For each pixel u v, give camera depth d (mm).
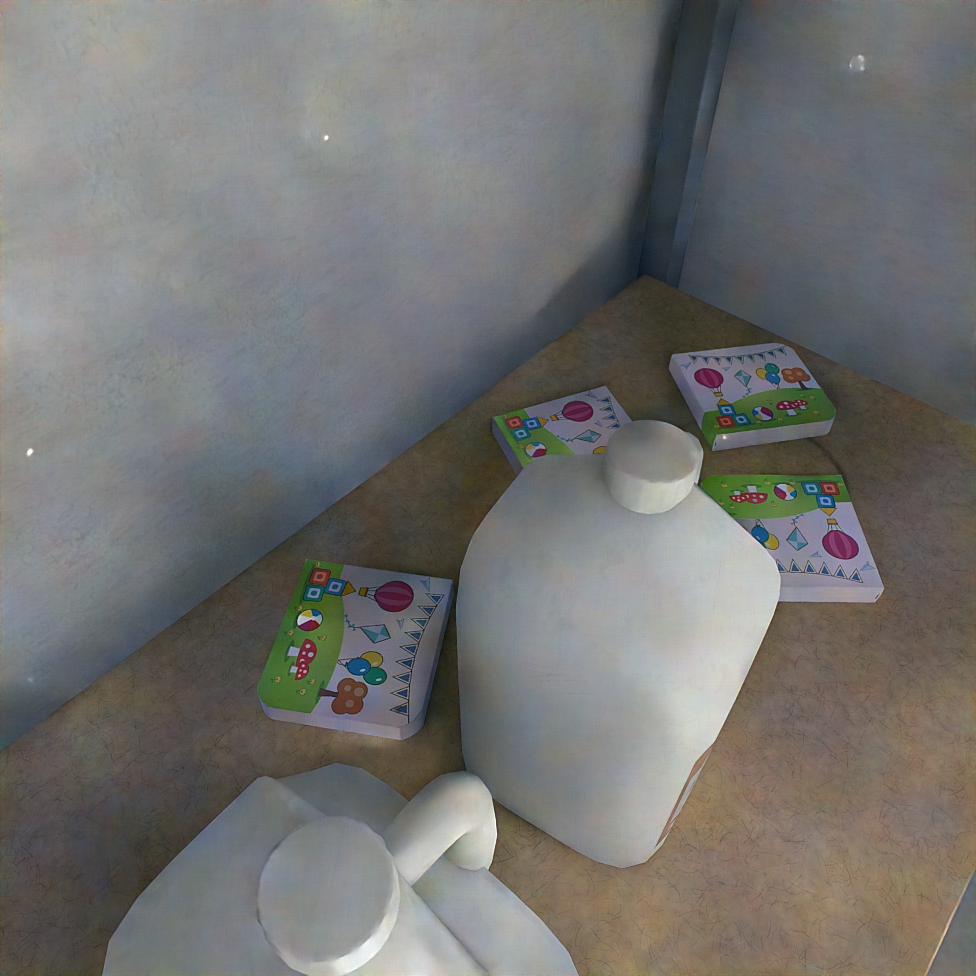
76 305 487
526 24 658
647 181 944
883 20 746
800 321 980
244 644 640
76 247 469
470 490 751
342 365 698
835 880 526
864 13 753
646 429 376
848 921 510
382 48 562
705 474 767
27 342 475
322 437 727
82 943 499
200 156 499
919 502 745
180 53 458
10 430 495
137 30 434
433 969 258
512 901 342
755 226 950
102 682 617
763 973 491
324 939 234
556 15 680
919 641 647
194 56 465
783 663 632
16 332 467
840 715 604
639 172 919
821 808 557
